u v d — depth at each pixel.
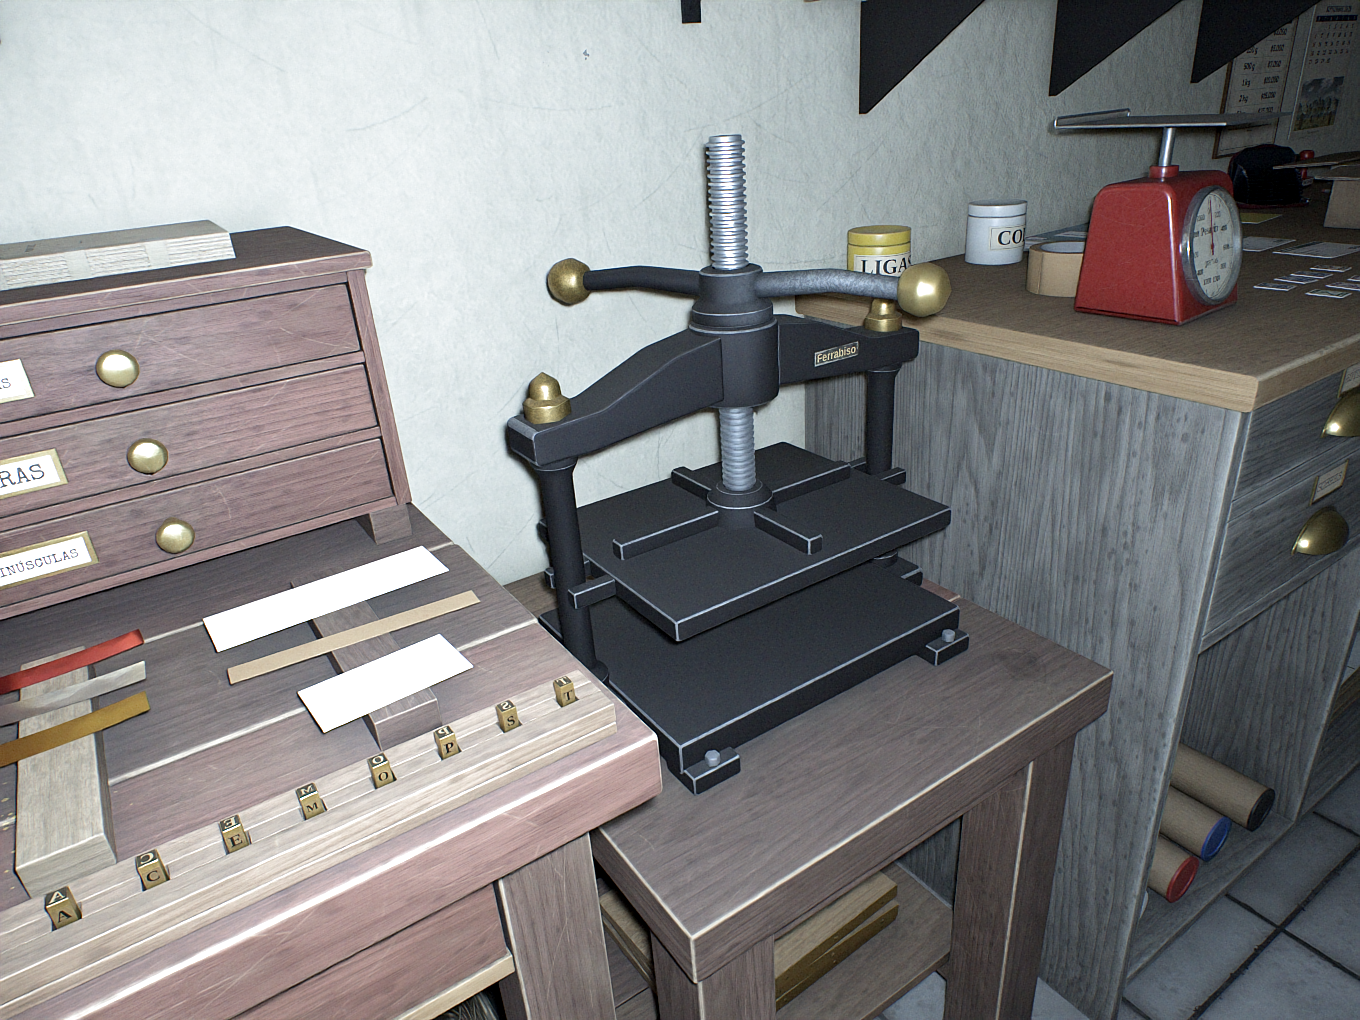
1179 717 0.959
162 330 0.590
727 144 0.733
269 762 0.489
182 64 0.774
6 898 0.412
